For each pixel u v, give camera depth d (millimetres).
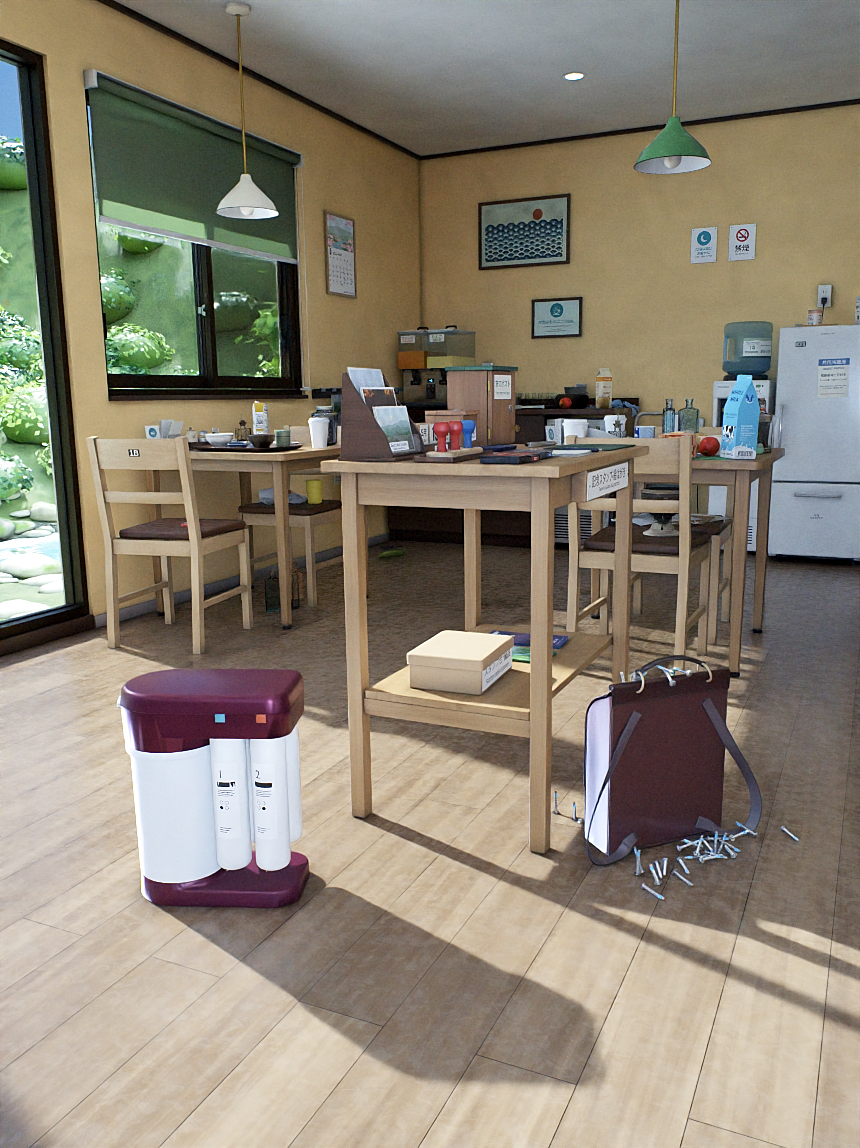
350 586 2027
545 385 6201
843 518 5049
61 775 2389
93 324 3815
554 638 2458
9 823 2120
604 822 1931
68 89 3620
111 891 1821
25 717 2833
